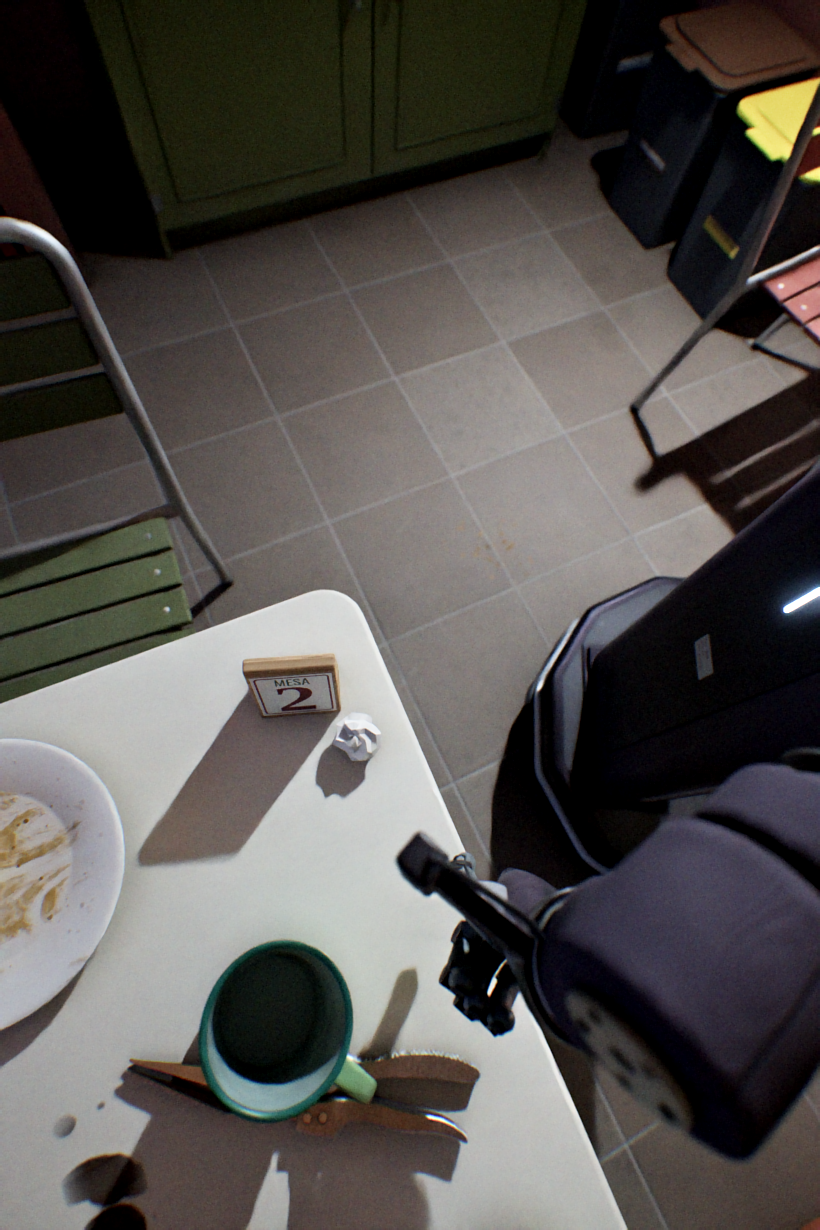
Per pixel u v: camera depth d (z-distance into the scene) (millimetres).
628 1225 1007
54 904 468
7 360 696
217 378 1589
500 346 1686
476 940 400
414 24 1471
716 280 1665
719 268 1641
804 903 189
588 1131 1050
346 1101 430
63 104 1686
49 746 499
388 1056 450
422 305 1724
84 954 447
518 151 1973
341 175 1714
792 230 1485
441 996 470
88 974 461
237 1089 363
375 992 468
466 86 1652
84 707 534
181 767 520
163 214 1597
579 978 202
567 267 1813
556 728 1050
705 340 1739
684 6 1772
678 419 1630
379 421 1570
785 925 185
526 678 1342
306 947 383
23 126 1690
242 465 1498
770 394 1681
